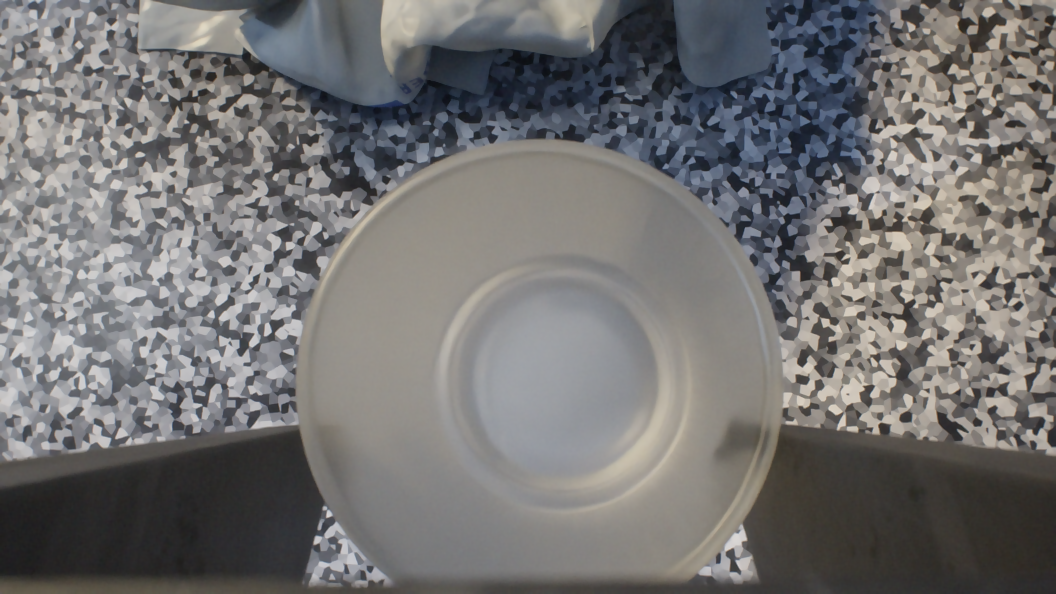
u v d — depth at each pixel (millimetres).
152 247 328
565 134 326
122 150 332
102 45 336
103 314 327
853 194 320
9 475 52
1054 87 321
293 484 102
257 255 326
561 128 327
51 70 336
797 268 319
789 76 325
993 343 314
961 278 316
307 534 108
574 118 327
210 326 325
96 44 336
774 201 321
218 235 328
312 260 326
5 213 331
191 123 332
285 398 321
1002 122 321
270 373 322
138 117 333
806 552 88
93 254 329
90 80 335
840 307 317
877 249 318
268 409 321
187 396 323
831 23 326
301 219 327
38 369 326
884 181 320
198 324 325
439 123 328
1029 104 321
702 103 325
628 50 328
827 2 327
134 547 60
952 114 322
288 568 99
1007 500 51
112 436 322
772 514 100
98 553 55
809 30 326
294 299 324
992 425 311
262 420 321
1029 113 321
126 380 324
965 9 325
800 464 89
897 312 316
